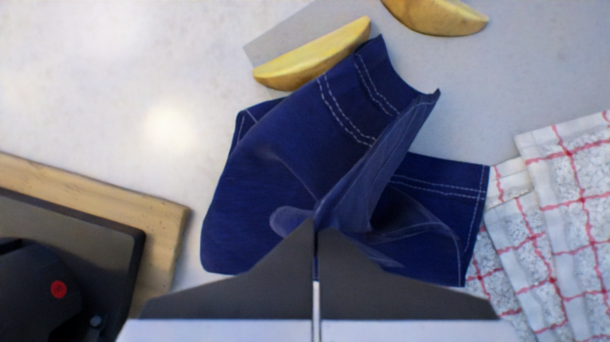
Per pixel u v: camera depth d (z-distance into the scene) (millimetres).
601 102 223
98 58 246
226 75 241
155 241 247
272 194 234
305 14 232
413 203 209
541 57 223
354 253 101
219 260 231
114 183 255
